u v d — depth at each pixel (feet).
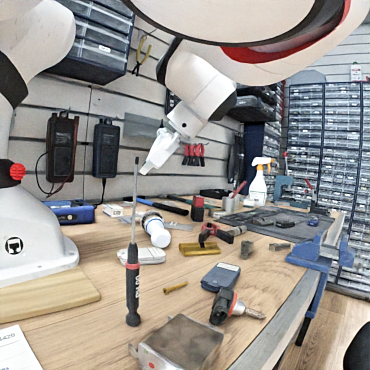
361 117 4.349
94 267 0.950
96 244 1.227
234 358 0.498
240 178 4.469
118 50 1.825
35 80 1.713
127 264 0.575
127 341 0.534
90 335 0.530
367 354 1.292
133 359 0.471
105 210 1.954
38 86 1.750
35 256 0.771
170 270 1.016
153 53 2.673
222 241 1.499
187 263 1.110
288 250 1.374
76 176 2.225
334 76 5.048
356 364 1.217
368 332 1.584
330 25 0.357
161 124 2.817
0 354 0.359
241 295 0.831
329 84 4.808
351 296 4.908
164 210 2.358
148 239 1.418
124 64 1.906
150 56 2.687
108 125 2.184
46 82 1.798
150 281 0.895
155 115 2.893
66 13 0.728
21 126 1.713
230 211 2.495
